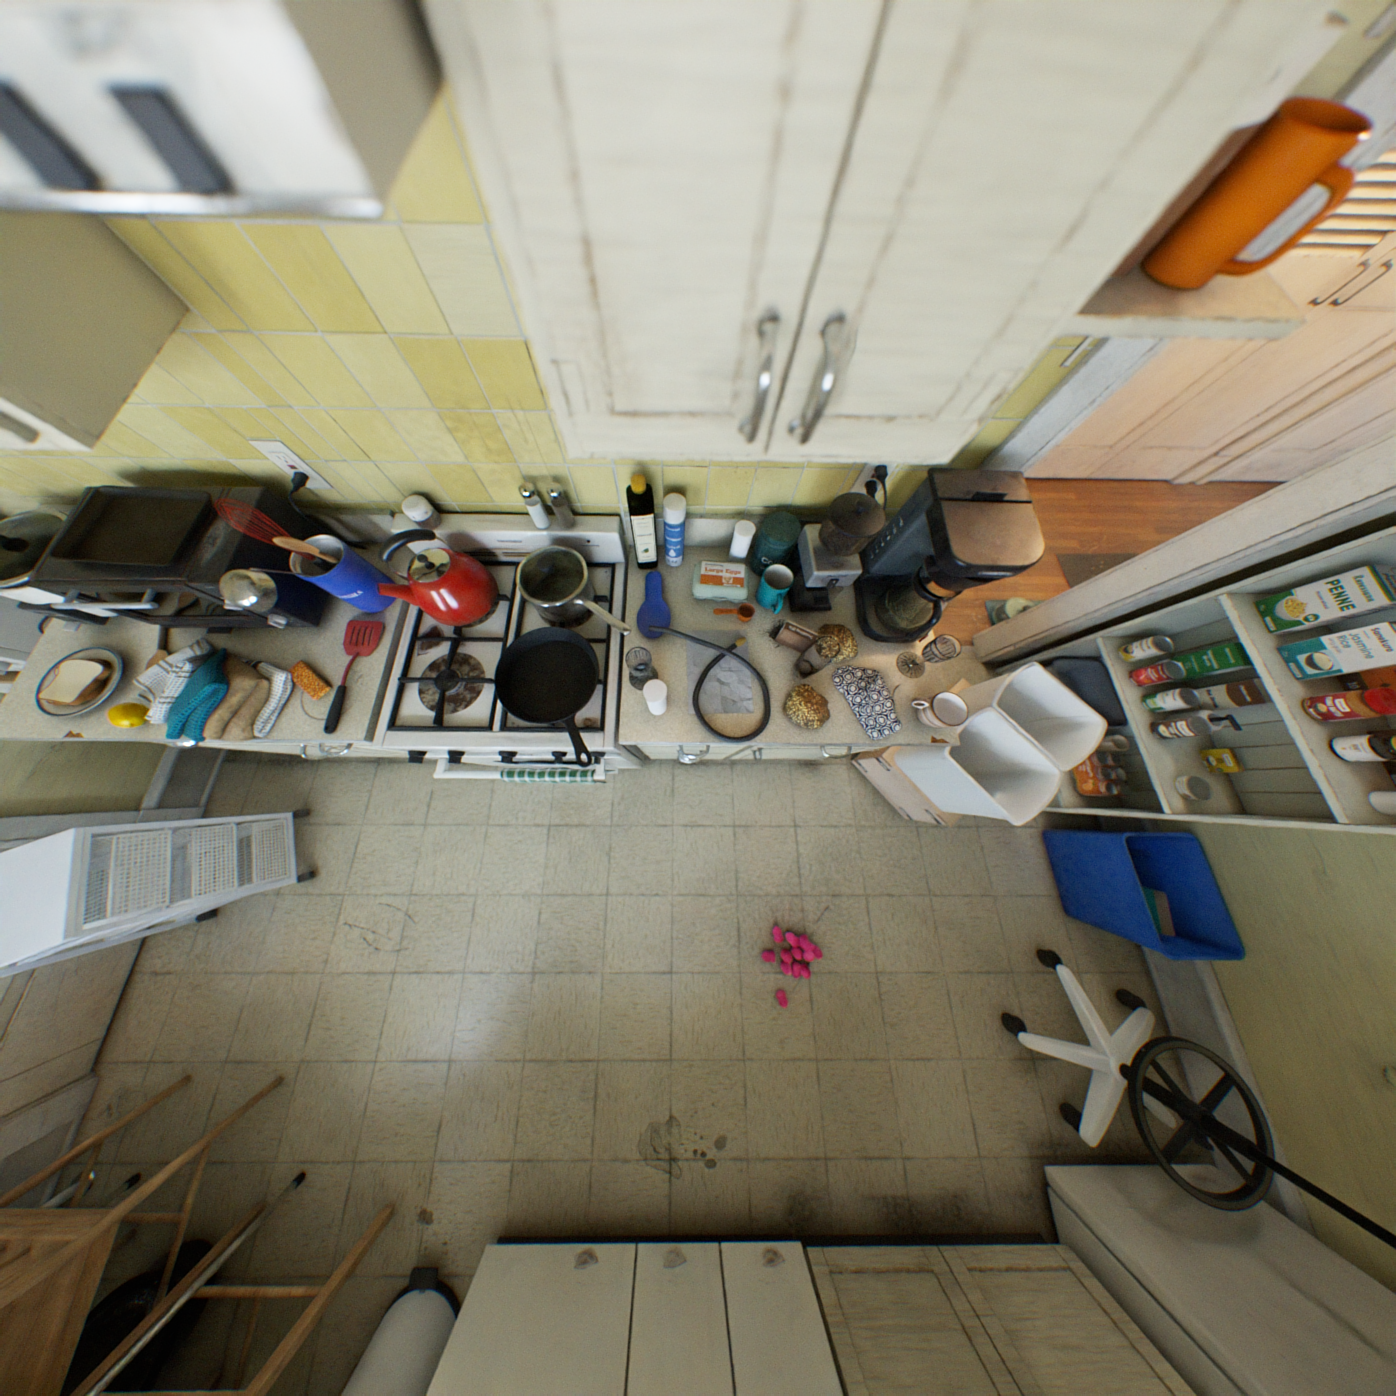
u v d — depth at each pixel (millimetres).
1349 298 1395
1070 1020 1400
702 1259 1078
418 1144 1263
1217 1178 1196
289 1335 926
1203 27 174
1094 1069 1275
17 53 127
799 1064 1346
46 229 389
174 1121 1273
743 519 875
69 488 814
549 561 769
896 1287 1033
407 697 851
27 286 378
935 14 172
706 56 182
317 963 1424
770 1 169
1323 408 1822
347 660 857
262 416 652
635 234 241
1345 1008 1041
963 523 617
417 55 184
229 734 778
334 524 900
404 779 1648
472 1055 1342
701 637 888
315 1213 1207
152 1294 1050
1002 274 259
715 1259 1078
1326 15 180
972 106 195
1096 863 1389
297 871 1525
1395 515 878
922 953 1463
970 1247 1117
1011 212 231
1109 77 187
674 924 1483
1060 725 1293
